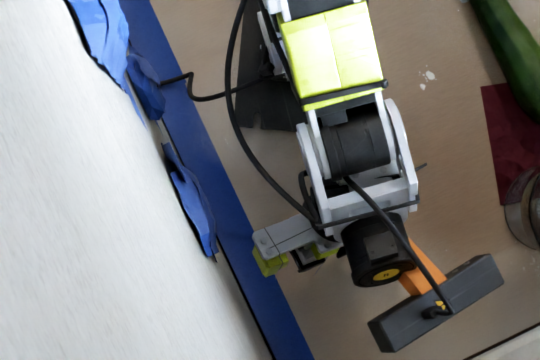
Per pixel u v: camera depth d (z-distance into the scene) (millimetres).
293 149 1212
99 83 722
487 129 1214
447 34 1218
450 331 1205
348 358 1204
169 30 1217
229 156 1212
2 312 253
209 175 1211
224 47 1217
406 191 950
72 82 582
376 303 1206
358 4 871
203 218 959
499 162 1211
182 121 1213
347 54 889
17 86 410
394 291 1207
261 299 1206
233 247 1208
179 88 1214
